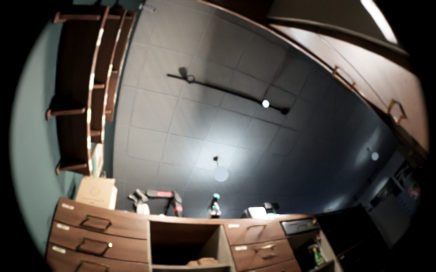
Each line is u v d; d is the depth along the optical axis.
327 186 5.361
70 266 0.474
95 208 0.798
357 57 0.236
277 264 0.924
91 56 0.543
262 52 2.451
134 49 2.033
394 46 0.123
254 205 4.785
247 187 4.214
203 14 1.970
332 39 0.241
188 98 2.654
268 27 0.438
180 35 2.083
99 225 0.726
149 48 2.084
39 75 0.381
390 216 2.072
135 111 2.562
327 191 5.598
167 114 2.724
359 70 0.309
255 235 1.071
